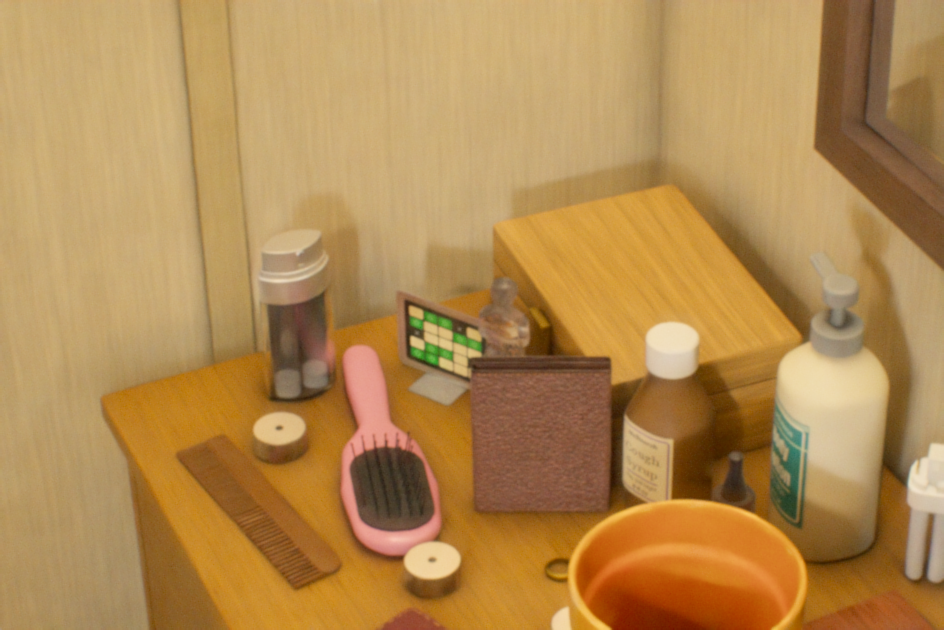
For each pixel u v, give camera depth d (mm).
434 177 1916
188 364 1910
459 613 1634
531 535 1698
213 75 1775
